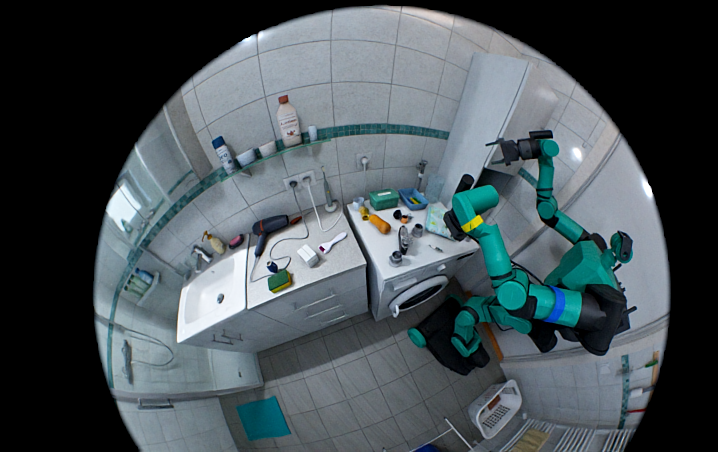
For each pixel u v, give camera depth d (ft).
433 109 1.322
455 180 2.358
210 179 0.962
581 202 1.002
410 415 3.522
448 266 2.588
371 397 3.685
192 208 1.040
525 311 0.907
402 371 4.029
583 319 0.508
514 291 0.917
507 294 0.974
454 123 1.559
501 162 1.228
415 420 3.461
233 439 2.330
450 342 3.889
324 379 3.770
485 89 0.662
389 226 2.149
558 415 1.745
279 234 2.137
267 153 1.077
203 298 1.897
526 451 1.499
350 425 3.303
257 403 3.128
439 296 5.023
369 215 2.434
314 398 3.516
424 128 1.663
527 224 2.228
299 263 1.941
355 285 2.535
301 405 3.380
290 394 3.464
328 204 2.300
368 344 4.270
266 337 2.845
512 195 2.246
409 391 3.810
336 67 0.503
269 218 1.942
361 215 2.423
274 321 2.365
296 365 3.830
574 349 1.715
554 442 1.170
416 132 1.720
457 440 3.161
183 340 1.212
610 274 0.424
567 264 0.896
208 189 1.047
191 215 1.100
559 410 1.760
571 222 0.932
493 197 0.918
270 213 2.087
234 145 0.838
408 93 1.038
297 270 1.897
